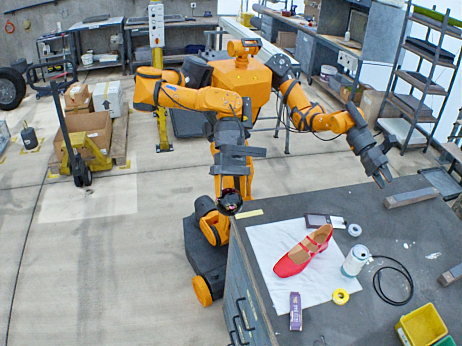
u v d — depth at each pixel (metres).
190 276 1.917
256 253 0.979
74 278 1.822
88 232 2.150
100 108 3.162
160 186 2.606
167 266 1.969
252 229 1.061
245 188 0.843
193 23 4.471
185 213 2.367
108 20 4.363
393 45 3.232
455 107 2.989
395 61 3.005
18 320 1.504
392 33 3.115
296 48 4.984
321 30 4.126
